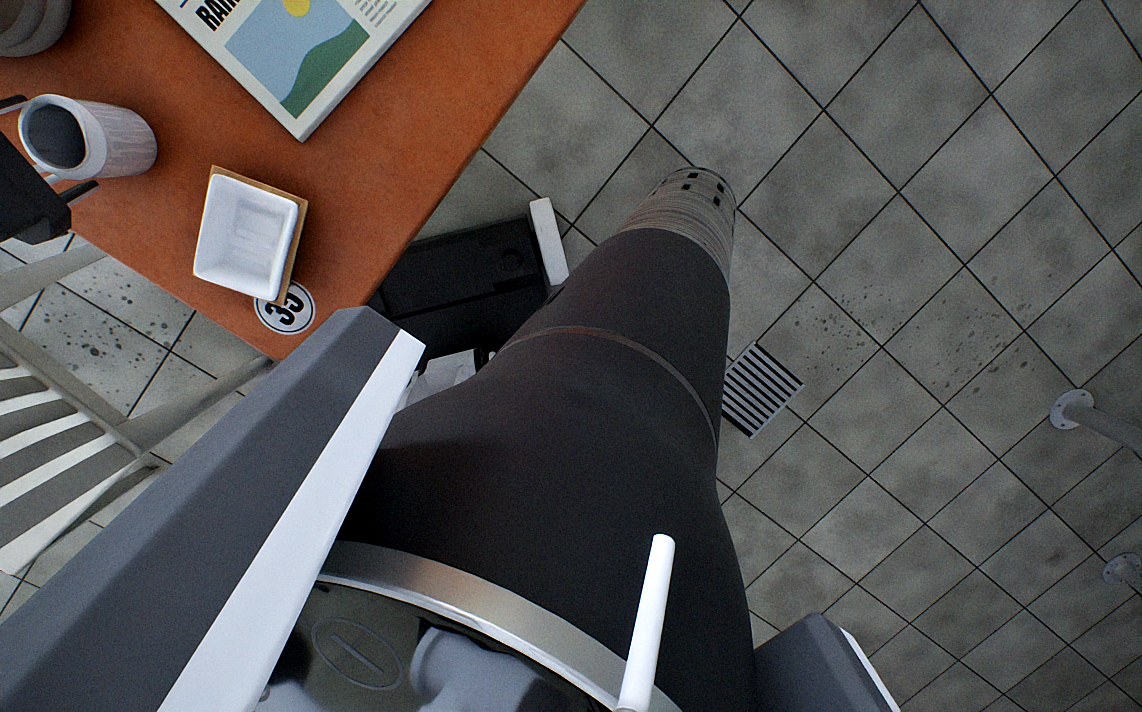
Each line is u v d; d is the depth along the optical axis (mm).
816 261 1468
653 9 1238
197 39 552
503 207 1358
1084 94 1375
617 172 1351
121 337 1392
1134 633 2053
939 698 2090
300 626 51
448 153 614
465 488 56
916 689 2063
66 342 1386
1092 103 1384
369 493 56
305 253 638
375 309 1205
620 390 88
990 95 1358
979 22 1300
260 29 553
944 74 1333
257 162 602
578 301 125
